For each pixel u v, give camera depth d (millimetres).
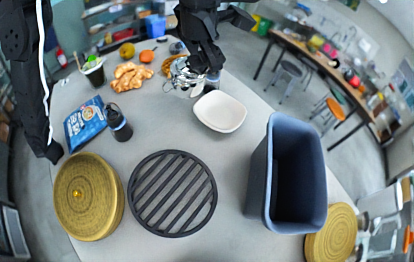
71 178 197
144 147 317
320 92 2207
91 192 198
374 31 1052
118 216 206
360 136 1817
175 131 354
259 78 1923
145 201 253
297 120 252
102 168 230
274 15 3050
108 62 487
